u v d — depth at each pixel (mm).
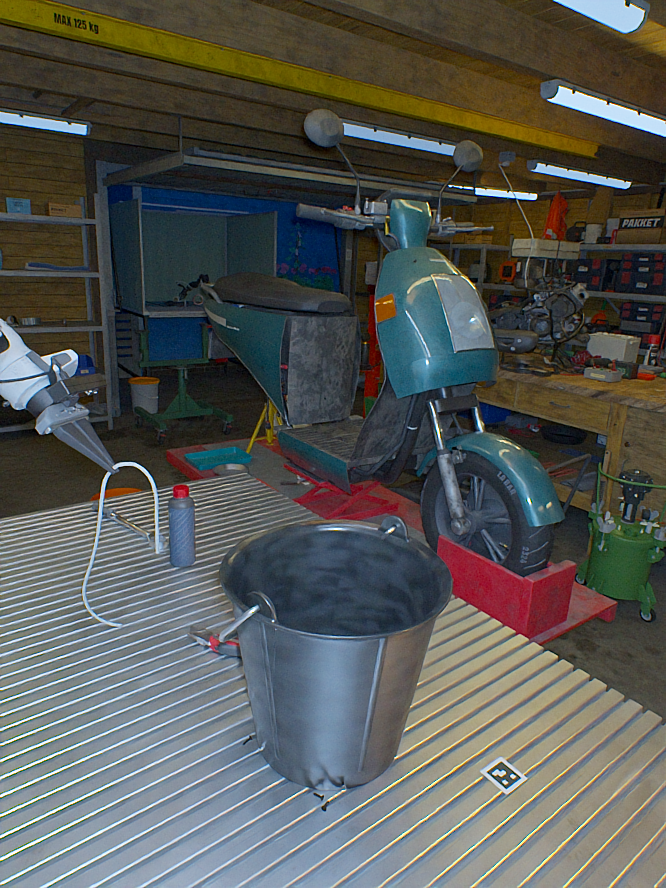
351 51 2533
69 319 4884
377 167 4897
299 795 770
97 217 4400
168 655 1029
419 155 4358
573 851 707
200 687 950
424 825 745
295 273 7569
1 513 3248
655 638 2380
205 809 741
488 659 1048
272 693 735
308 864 678
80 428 1005
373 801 769
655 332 5025
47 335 4820
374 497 2200
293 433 2088
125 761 812
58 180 4590
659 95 2858
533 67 2342
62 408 991
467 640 1099
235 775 791
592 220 5474
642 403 2702
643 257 4970
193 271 6891
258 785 778
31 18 1902
